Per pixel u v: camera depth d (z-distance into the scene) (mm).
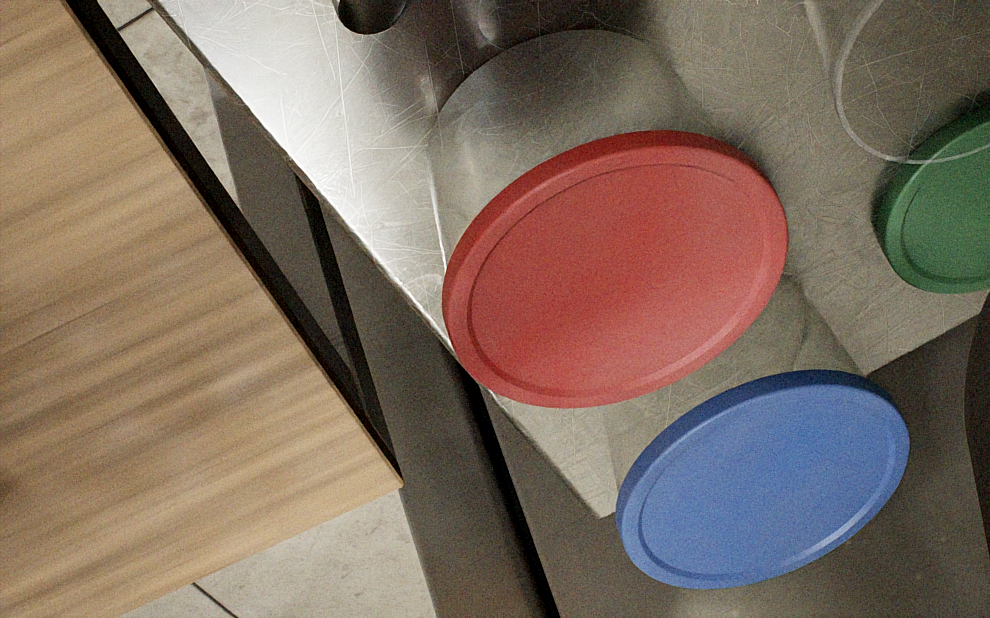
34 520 912
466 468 1019
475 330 678
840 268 827
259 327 862
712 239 678
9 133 753
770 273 695
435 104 705
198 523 944
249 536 961
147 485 915
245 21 658
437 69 694
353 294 1121
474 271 655
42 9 717
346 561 2319
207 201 809
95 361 850
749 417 753
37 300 817
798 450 777
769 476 784
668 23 707
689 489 775
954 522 877
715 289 696
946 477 891
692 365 719
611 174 643
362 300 1115
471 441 1027
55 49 731
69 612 966
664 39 712
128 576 958
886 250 814
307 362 886
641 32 707
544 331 688
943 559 870
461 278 656
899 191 792
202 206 805
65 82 743
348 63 682
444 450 1031
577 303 682
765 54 731
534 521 979
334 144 706
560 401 714
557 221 652
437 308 779
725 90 738
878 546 888
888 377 933
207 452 910
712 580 822
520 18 688
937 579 866
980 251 833
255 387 888
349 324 1018
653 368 718
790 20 722
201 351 863
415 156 720
